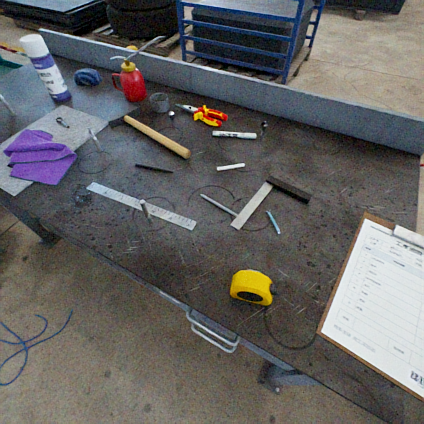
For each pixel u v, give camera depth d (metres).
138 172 0.694
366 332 0.438
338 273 0.507
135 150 0.751
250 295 0.440
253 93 0.824
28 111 0.891
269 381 1.073
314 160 0.709
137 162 0.719
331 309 0.462
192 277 0.508
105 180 0.678
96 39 3.399
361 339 0.431
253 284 0.427
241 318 0.459
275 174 0.679
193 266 0.523
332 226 0.575
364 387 0.394
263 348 0.430
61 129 0.816
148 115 0.861
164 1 2.868
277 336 0.440
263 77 2.483
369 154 0.719
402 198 0.620
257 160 0.713
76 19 3.311
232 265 0.522
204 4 2.250
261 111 0.858
